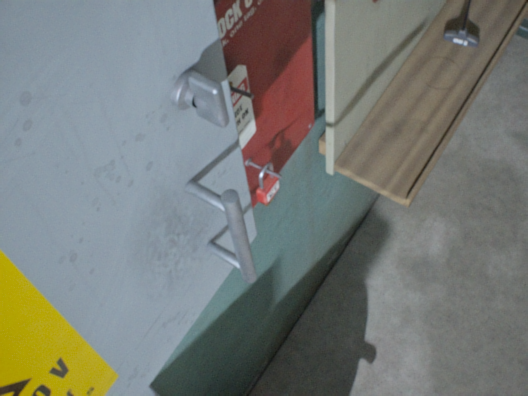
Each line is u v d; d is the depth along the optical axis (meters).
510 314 1.877
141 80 0.402
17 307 0.398
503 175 2.073
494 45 1.469
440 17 1.514
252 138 1.032
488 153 2.111
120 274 0.491
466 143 2.132
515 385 1.788
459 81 1.432
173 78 0.431
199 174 0.526
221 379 1.552
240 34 0.852
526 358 1.818
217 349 1.423
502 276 1.928
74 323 0.466
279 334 1.823
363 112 1.377
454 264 1.955
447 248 1.979
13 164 0.340
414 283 1.938
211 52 0.456
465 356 1.834
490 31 1.487
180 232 0.544
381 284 1.944
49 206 0.382
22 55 0.311
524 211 2.014
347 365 1.847
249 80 0.933
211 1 0.427
